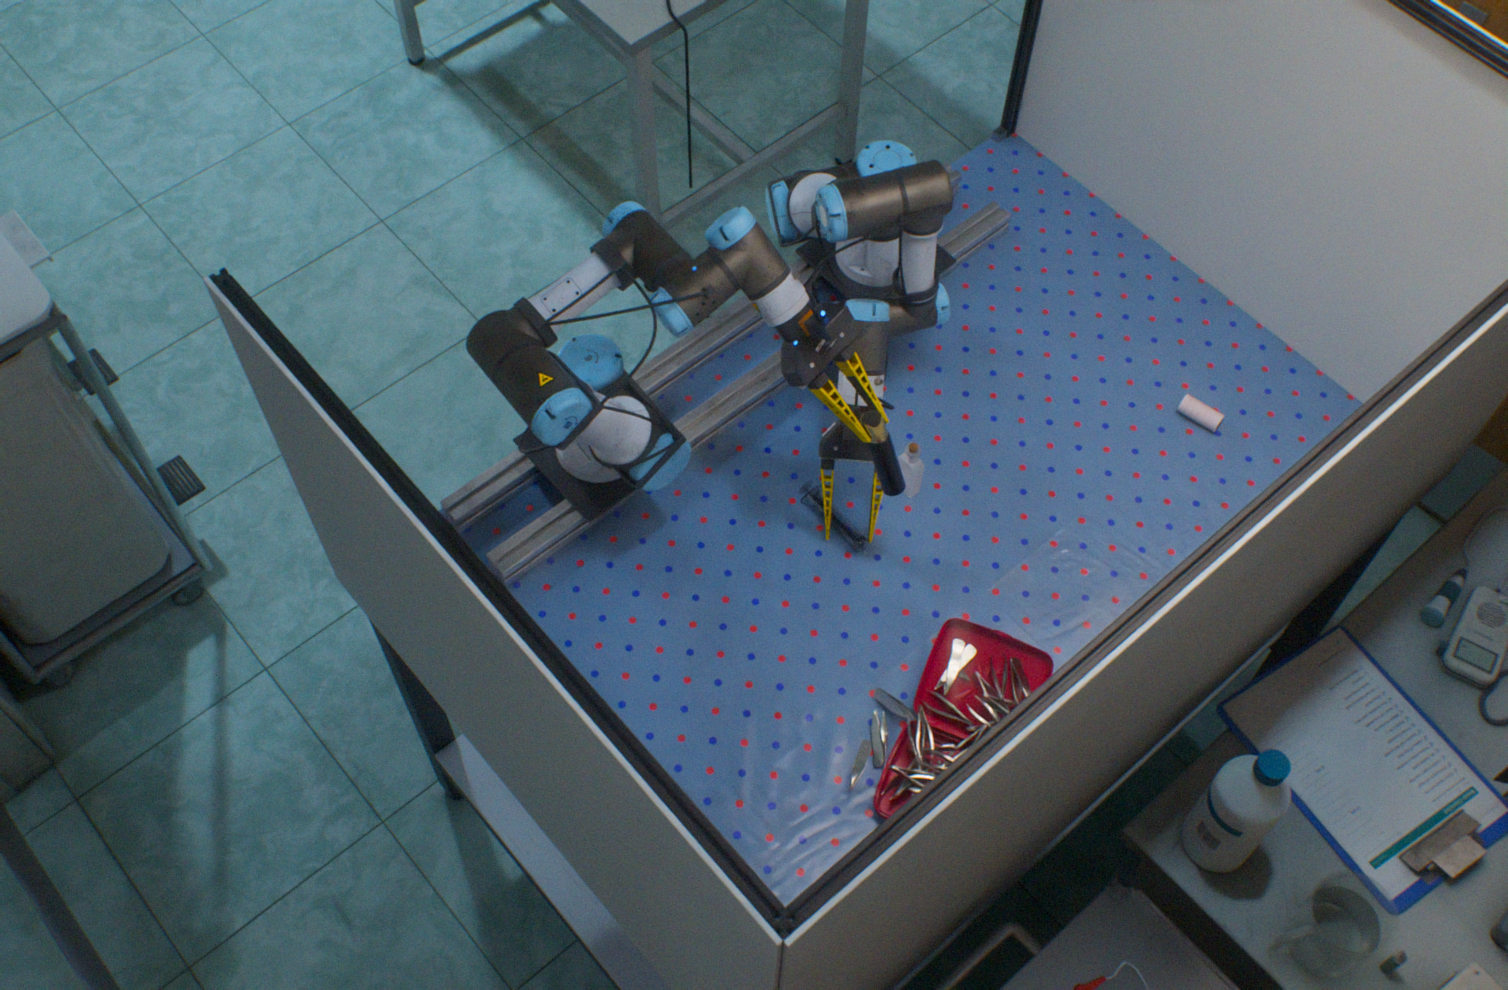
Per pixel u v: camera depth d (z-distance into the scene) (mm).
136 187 3573
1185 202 2386
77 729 2871
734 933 1361
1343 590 2533
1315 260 2242
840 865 1285
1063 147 2539
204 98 3725
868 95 3764
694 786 1999
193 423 3233
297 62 3794
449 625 1622
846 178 2055
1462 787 1932
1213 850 1822
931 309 2183
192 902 2706
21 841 2756
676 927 1583
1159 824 1906
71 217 3523
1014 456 2274
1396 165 2032
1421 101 1945
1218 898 1858
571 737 1440
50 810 2789
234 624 2990
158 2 3898
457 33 3856
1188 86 2243
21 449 2456
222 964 2651
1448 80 1898
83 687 2916
